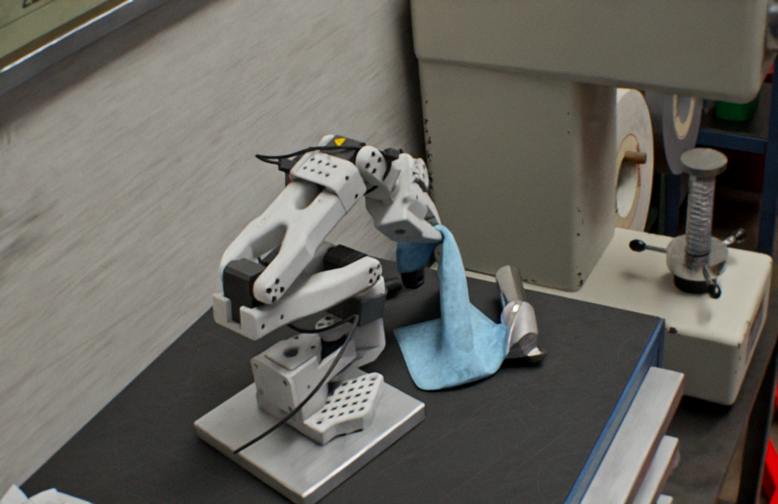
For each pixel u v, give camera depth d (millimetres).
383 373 1007
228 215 1137
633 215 2075
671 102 2230
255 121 1149
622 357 991
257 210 1184
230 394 1002
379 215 926
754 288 1433
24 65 826
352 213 1376
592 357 995
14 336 891
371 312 917
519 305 1011
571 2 1238
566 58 1279
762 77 1215
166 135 1022
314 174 853
